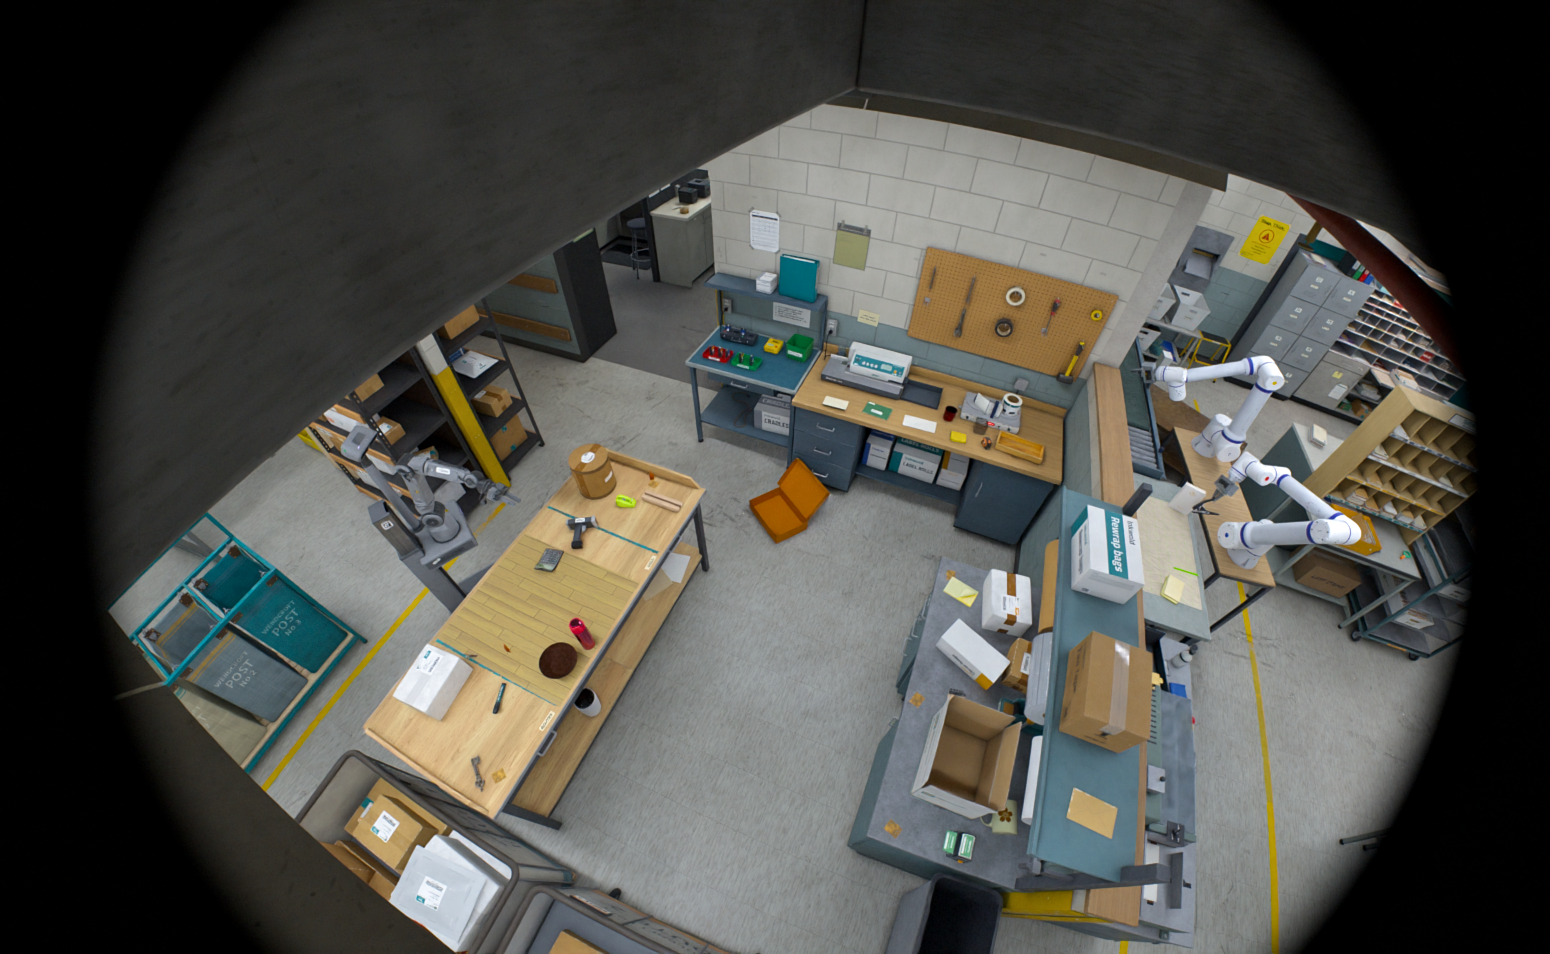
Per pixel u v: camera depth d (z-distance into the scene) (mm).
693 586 3518
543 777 2478
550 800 2408
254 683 2429
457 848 1768
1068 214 2618
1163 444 3704
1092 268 2767
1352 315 4296
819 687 3084
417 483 2292
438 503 2526
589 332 5093
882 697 3050
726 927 2247
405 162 137
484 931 1516
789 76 357
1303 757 2713
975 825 1836
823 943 2211
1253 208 4364
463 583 3171
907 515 3985
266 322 116
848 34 435
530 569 2577
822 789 2699
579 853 2429
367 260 137
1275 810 2519
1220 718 2923
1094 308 2904
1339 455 2912
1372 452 2647
